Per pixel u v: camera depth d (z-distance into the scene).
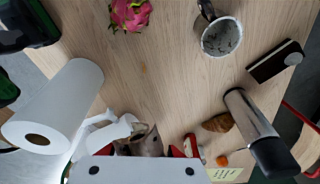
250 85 0.479
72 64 0.376
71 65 0.372
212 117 0.580
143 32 0.365
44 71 0.434
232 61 0.421
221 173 0.936
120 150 0.141
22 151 2.133
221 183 1.056
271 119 0.594
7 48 0.256
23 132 0.252
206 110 0.554
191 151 0.576
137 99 0.512
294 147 0.858
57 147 0.285
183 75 0.450
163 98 0.511
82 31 0.362
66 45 0.384
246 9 0.335
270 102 0.531
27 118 0.237
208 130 0.588
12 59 1.192
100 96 0.501
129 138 0.159
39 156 2.235
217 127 0.552
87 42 0.380
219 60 0.418
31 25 0.293
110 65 0.424
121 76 0.449
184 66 0.430
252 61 0.422
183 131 0.639
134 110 0.548
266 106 0.544
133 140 0.150
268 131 0.342
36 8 0.309
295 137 1.992
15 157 2.245
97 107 0.535
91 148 0.486
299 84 1.400
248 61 0.422
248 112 0.395
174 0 0.322
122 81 0.461
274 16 0.346
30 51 0.393
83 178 0.085
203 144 0.710
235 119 0.423
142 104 0.528
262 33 0.371
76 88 0.324
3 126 0.240
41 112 0.251
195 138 0.624
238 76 0.455
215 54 0.319
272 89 0.491
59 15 0.338
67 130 0.270
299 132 1.892
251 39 0.381
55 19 0.343
